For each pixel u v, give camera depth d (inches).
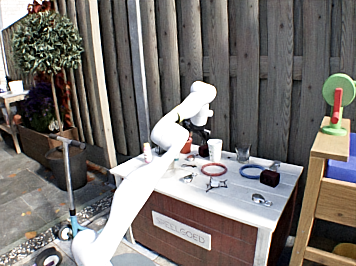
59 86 95.66
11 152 119.86
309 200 27.82
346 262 26.49
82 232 25.25
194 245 43.18
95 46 70.01
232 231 36.70
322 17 39.39
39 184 85.89
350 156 36.43
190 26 56.56
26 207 71.25
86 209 70.73
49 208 71.04
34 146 101.83
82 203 73.84
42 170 97.62
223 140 60.32
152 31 63.79
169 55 62.76
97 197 77.04
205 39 56.63
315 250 29.26
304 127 47.43
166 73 65.06
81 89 92.77
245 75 52.10
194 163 51.59
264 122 53.83
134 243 56.45
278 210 34.28
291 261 31.57
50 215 67.55
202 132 46.03
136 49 67.75
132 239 55.78
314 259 29.25
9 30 128.53
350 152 36.42
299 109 48.25
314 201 27.44
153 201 46.54
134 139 81.09
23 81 131.32
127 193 26.08
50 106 97.29
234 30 51.72
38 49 61.08
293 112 49.20
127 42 70.52
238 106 55.27
